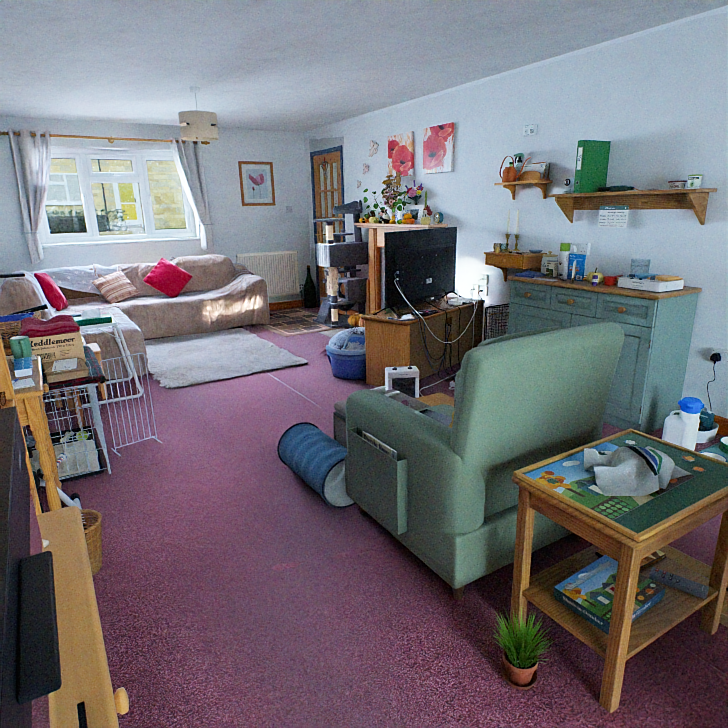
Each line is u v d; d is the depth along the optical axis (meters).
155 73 3.883
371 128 5.725
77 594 0.830
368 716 1.471
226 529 2.349
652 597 1.588
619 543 1.353
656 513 1.388
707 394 3.215
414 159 5.197
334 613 1.848
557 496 1.474
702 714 1.454
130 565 2.125
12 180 5.570
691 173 3.078
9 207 5.612
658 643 1.690
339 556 2.142
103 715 0.629
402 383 3.817
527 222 4.152
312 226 7.319
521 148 4.079
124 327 4.475
